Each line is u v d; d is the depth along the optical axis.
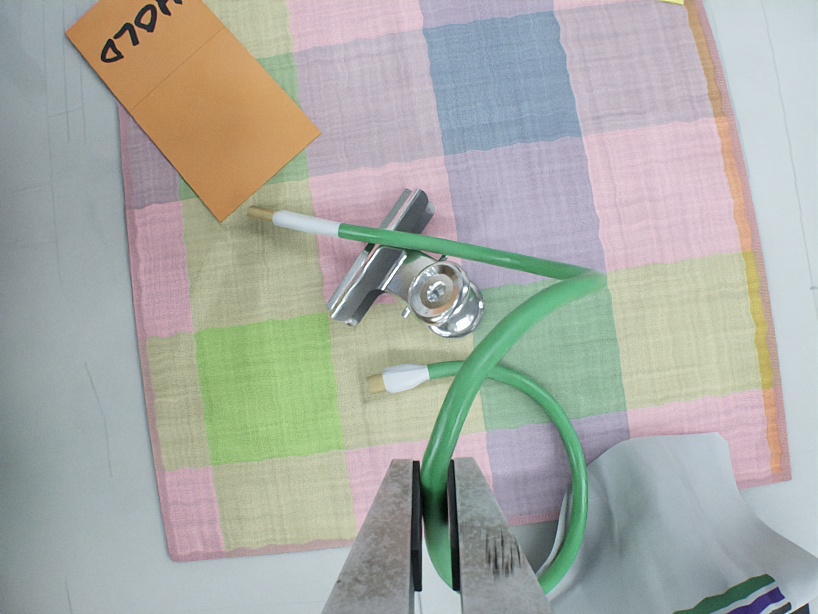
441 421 0.161
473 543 0.143
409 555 0.140
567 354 0.299
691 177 0.300
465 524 0.148
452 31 0.310
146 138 0.316
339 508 0.302
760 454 0.292
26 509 0.313
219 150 0.313
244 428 0.307
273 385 0.307
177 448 0.308
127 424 0.312
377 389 0.295
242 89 0.314
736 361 0.295
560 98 0.305
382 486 0.163
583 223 0.302
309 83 0.313
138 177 0.315
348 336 0.306
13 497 0.314
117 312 0.315
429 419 0.302
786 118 0.300
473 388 0.162
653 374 0.297
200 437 0.308
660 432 0.295
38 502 0.313
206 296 0.311
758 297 0.295
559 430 0.292
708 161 0.300
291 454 0.305
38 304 0.317
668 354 0.297
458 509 0.153
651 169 0.301
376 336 0.305
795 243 0.297
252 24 0.316
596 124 0.303
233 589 0.305
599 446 0.297
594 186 0.302
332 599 0.130
